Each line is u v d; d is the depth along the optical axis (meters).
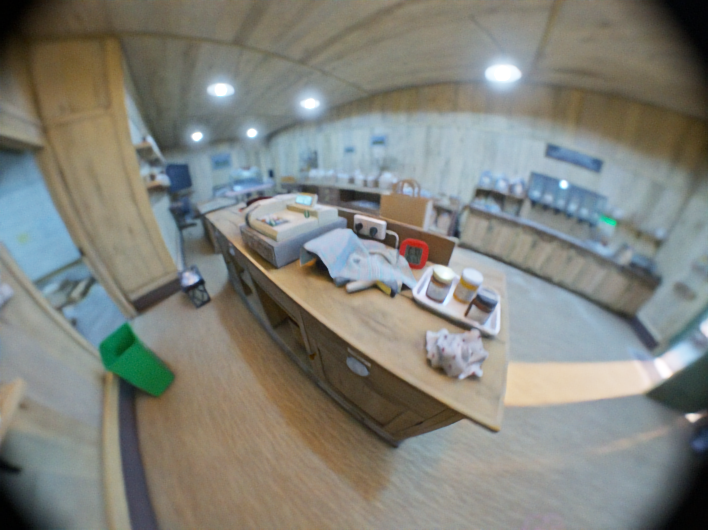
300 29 1.007
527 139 1.679
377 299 0.527
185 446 0.536
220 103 2.356
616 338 0.803
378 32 1.095
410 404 0.400
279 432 0.757
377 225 0.790
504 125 1.826
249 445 0.657
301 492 0.483
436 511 0.364
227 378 1.005
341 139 4.120
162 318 1.362
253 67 1.555
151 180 1.175
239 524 0.285
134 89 0.853
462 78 1.754
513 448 0.521
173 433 0.570
